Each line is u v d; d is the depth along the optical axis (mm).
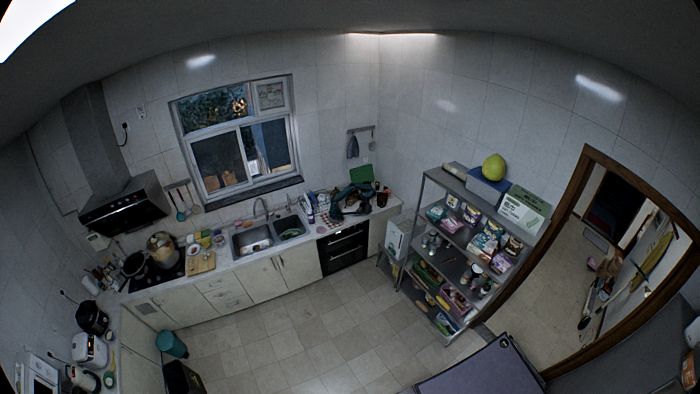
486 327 1935
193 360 1551
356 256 2721
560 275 2291
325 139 2267
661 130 311
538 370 1347
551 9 335
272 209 2340
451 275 1629
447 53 1383
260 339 1905
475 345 1787
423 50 1559
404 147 2211
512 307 2074
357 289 2478
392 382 1580
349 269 2719
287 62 1666
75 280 941
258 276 1962
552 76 814
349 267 2744
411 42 1624
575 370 788
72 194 973
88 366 508
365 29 1755
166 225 1749
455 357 1718
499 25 775
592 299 1689
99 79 787
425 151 1971
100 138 892
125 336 1034
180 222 1829
